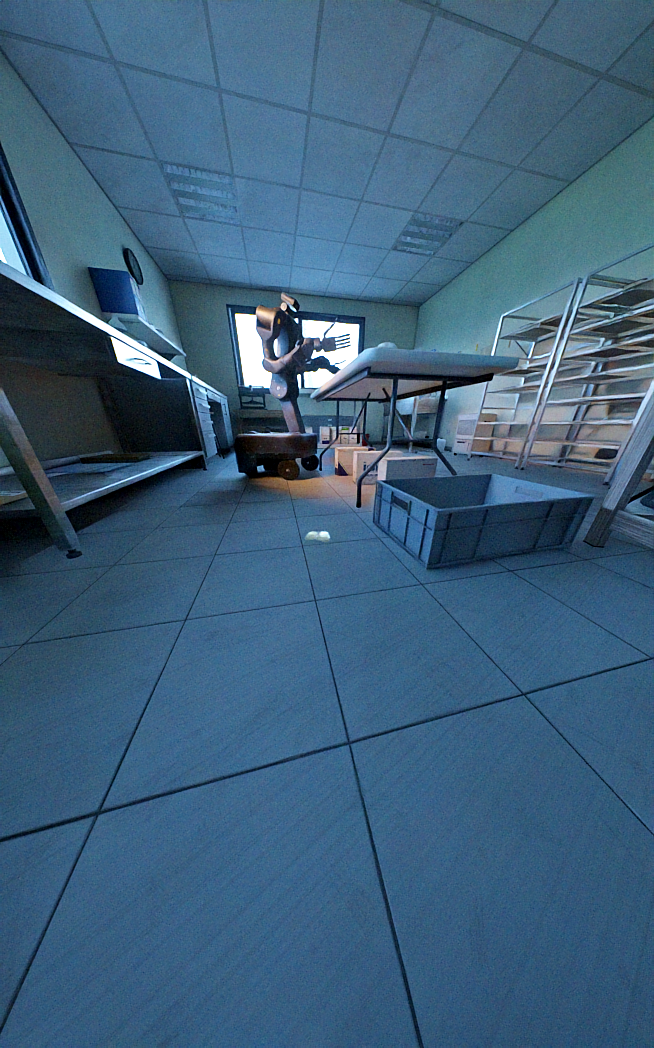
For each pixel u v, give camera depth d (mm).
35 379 1432
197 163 2018
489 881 234
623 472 785
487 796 287
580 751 326
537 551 820
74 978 193
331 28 1331
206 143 1874
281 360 1575
